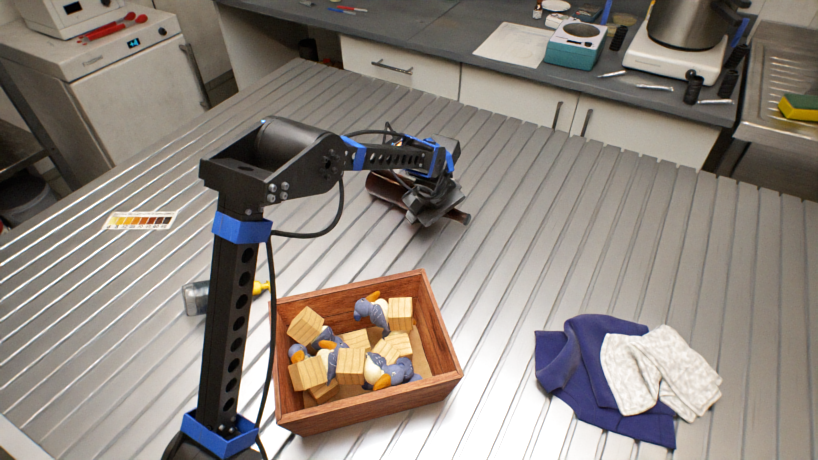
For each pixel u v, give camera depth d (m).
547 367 0.810
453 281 0.982
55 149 1.744
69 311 0.928
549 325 0.920
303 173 0.478
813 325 0.907
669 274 0.997
